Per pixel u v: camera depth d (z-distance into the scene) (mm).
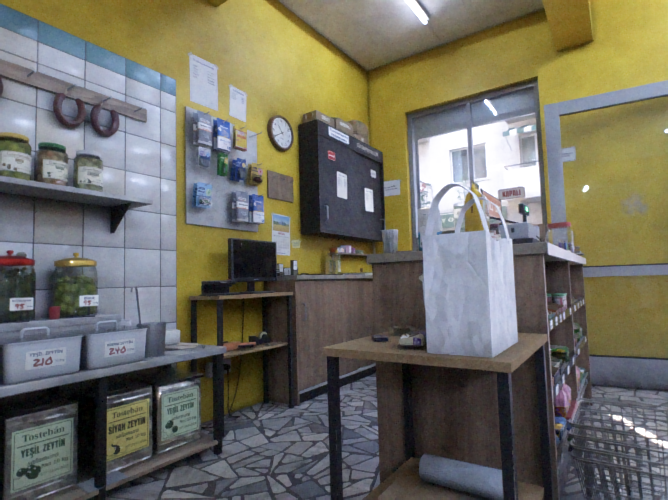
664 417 2301
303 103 3442
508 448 859
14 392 1317
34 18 1851
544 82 3424
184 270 2403
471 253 947
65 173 1775
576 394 1911
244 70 2906
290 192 3213
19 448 1430
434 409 1476
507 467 858
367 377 3468
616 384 2933
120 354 1617
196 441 1963
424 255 1009
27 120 1802
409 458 1449
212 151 2612
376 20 3544
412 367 1530
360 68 4280
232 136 2758
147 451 1783
